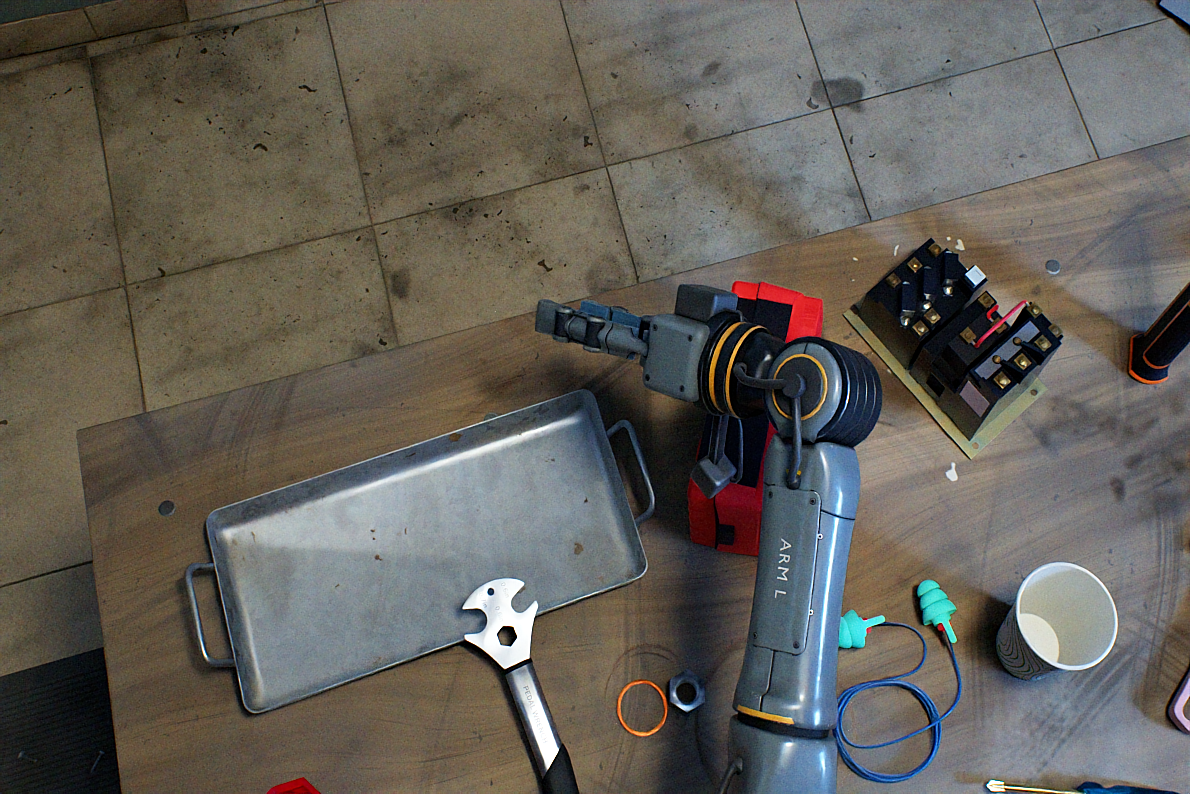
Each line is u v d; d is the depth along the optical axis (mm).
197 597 1256
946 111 2439
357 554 1268
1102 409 1331
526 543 1274
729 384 1015
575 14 2492
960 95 2450
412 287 2310
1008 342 1252
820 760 946
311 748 1213
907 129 2426
